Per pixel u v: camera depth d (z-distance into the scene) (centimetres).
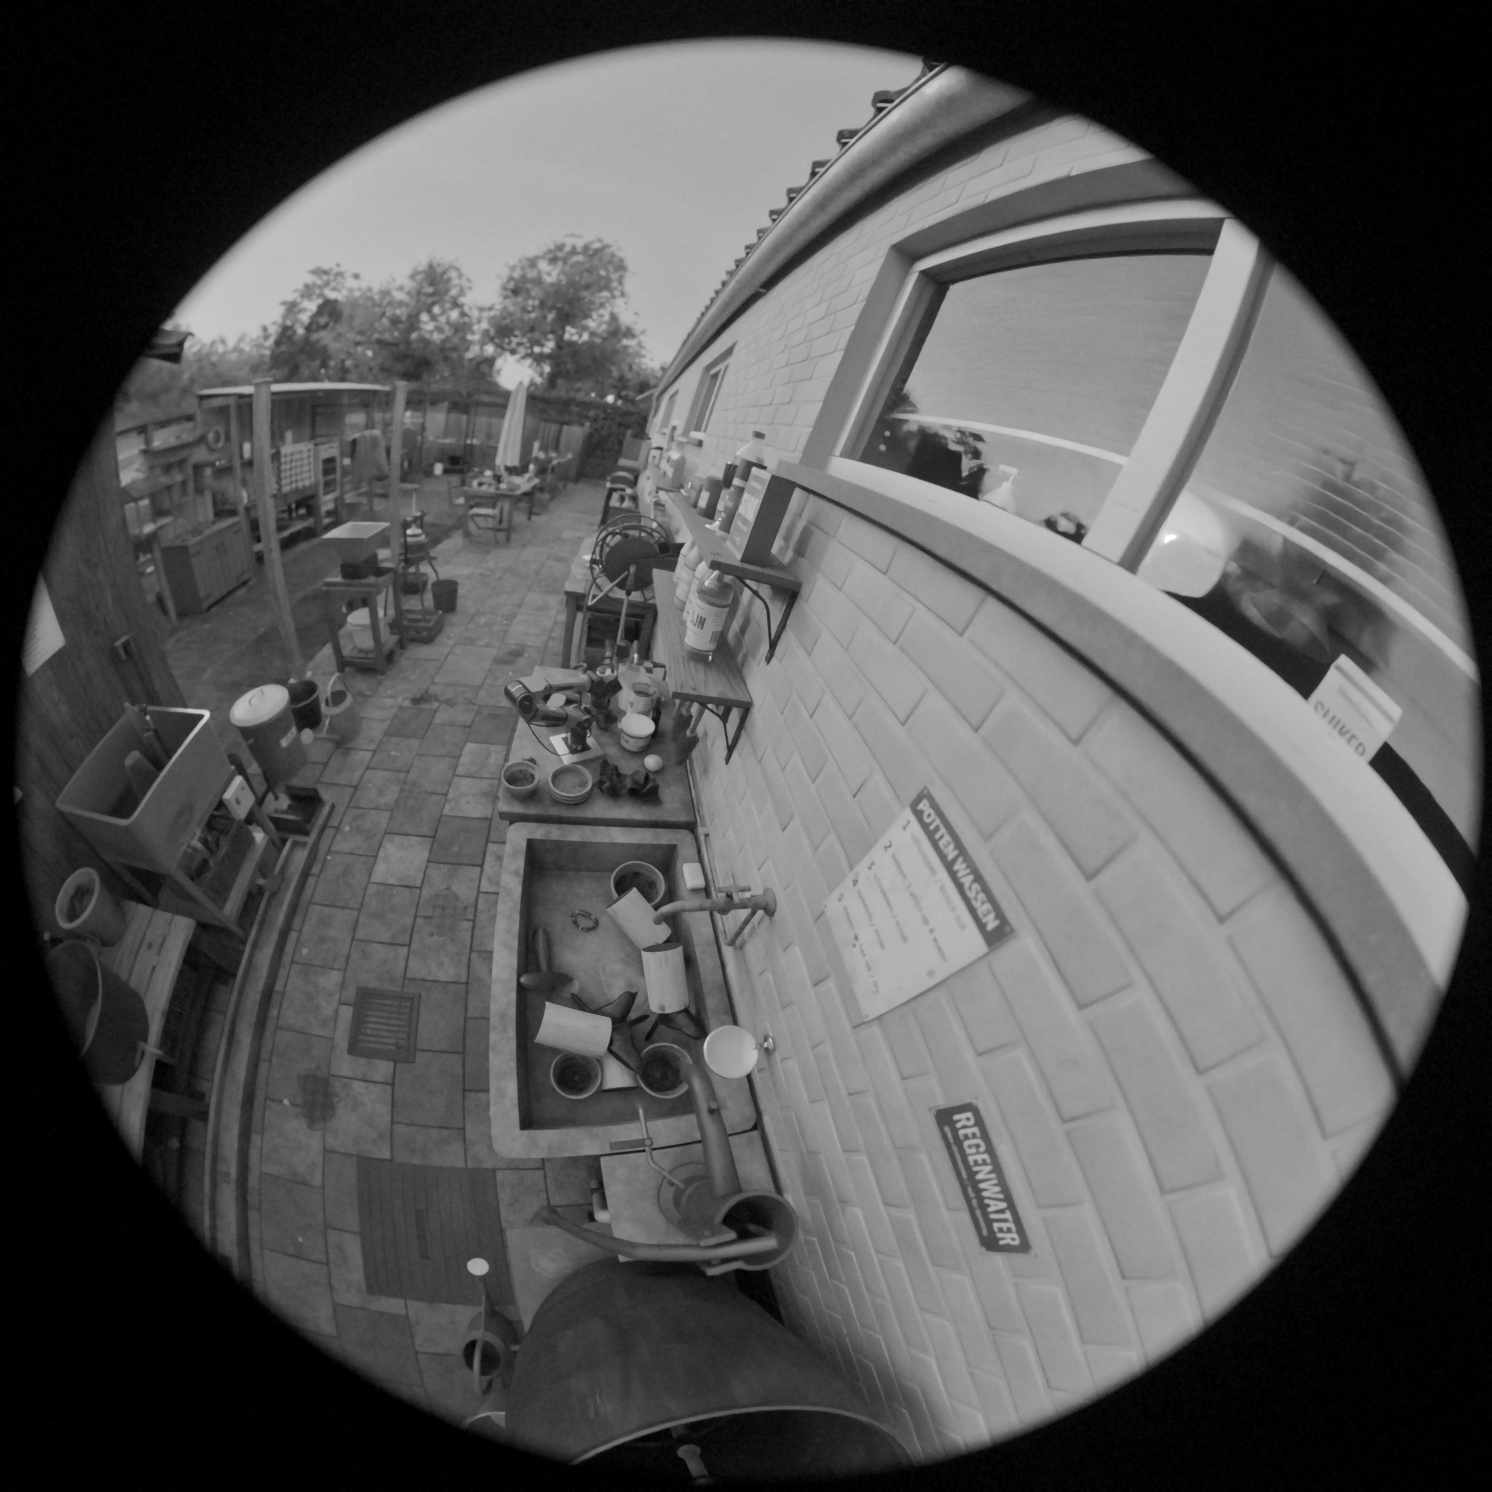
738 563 79.1
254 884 108.7
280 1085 73.0
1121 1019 23.8
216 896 87.2
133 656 60.2
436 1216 70.3
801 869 76.2
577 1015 81.2
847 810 65.2
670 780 147.6
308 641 237.2
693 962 106.7
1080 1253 16.3
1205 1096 15.0
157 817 56.9
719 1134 51.4
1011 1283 20.0
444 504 584.2
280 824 134.2
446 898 163.3
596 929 117.1
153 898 67.8
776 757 90.2
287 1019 91.6
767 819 91.5
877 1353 27.2
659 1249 30.9
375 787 185.8
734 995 100.0
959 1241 28.5
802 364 90.2
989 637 42.0
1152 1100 18.6
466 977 142.6
